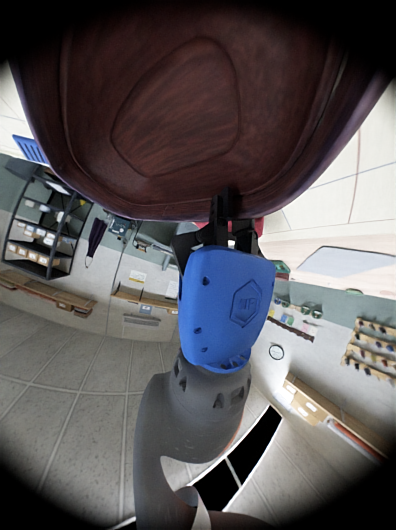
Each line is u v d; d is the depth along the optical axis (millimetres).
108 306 1428
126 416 445
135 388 788
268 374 1062
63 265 1040
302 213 109
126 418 427
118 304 1528
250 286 68
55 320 960
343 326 534
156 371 1170
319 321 814
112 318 1483
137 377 953
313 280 388
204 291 56
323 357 586
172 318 2025
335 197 56
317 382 489
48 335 704
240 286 63
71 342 880
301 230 142
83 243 1179
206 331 57
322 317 797
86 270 1242
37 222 724
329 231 100
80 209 1072
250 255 68
